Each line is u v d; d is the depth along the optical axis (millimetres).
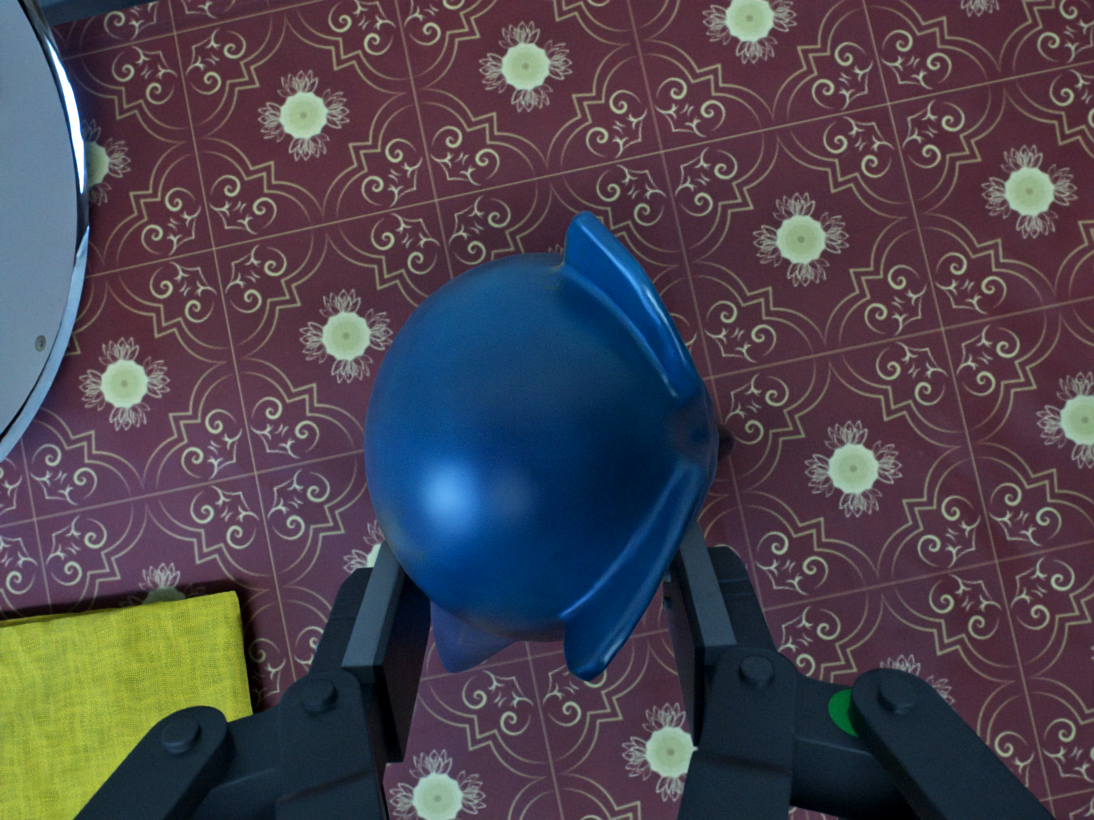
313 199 264
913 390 255
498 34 265
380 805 92
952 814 91
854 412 256
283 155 265
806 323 258
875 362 256
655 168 261
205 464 261
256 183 265
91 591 260
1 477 263
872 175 259
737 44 263
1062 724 249
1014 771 249
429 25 266
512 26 265
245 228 265
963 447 254
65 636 245
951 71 260
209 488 261
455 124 264
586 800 252
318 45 267
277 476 260
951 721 103
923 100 260
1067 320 255
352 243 263
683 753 252
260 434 261
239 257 264
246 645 258
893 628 252
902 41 261
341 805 92
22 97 222
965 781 95
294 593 258
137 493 261
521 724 254
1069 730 249
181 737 108
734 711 107
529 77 264
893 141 259
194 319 264
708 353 258
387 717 127
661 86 263
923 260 257
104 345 264
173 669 243
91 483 262
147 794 101
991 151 258
